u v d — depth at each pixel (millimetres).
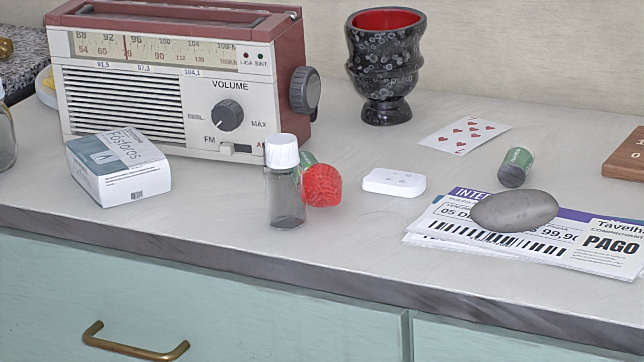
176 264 1287
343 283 1180
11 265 1381
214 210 1295
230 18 1374
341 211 1276
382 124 1451
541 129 1421
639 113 1445
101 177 1299
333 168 1277
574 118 1442
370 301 1202
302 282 1201
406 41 1405
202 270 1274
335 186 1262
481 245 1189
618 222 1211
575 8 1432
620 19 1414
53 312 1380
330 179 1263
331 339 1224
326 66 1604
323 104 1522
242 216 1279
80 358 1388
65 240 1347
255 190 1329
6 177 1395
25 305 1395
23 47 1703
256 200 1309
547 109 1469
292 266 1199
